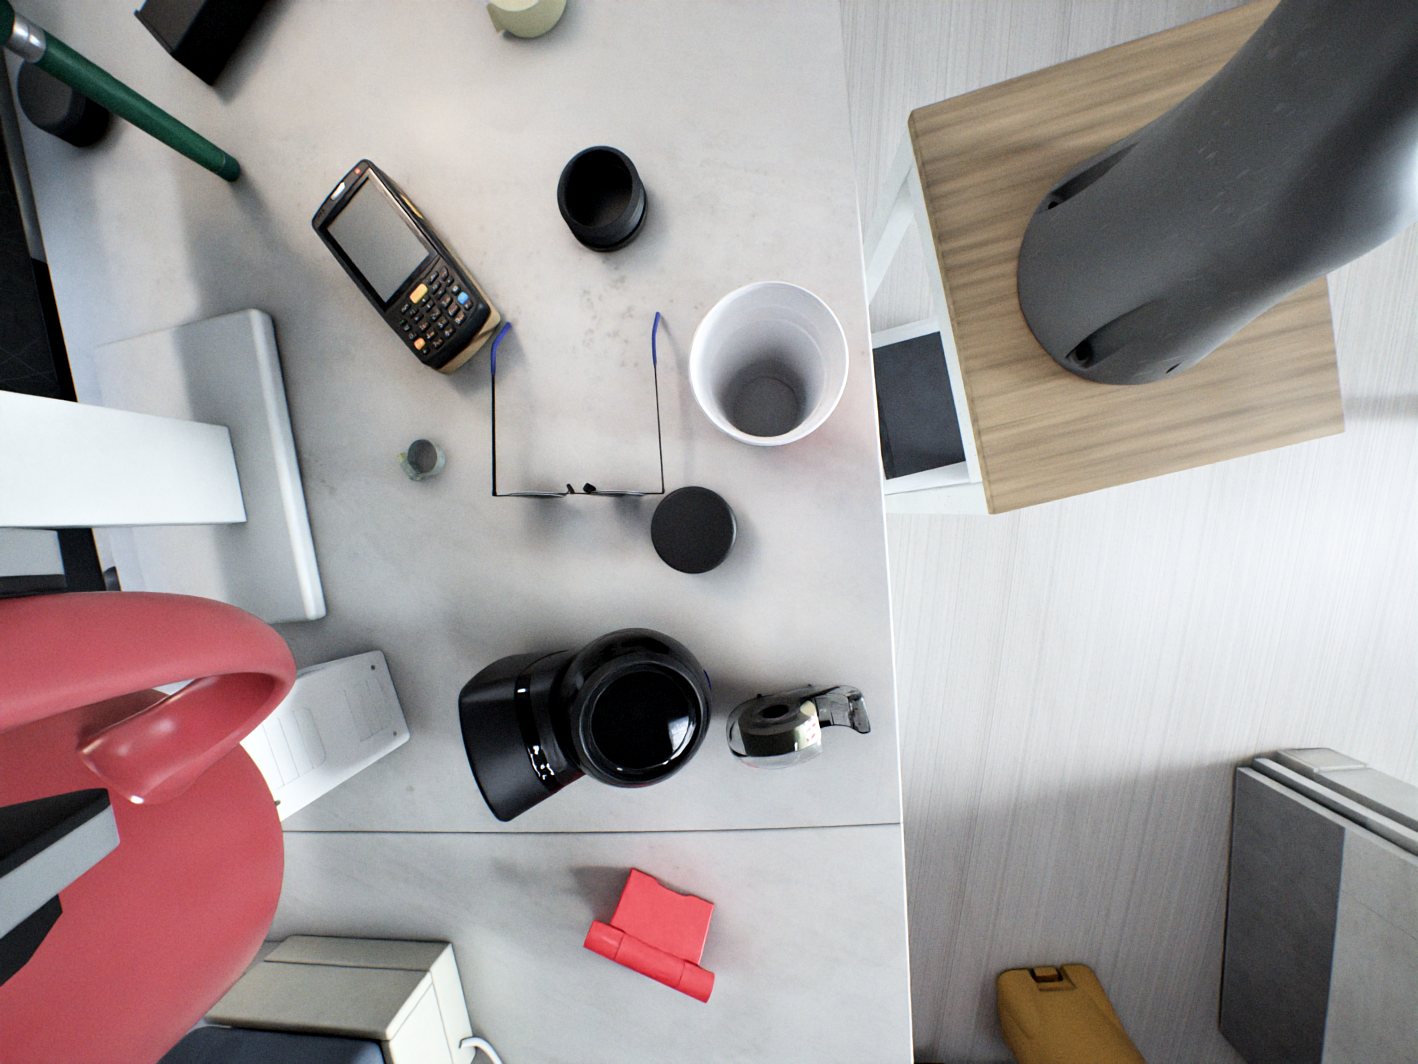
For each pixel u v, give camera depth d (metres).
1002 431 0.497
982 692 1.369
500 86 0.327
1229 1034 1.363
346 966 0.408
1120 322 0.418
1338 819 1.057
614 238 0.319
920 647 1.374
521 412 0.355
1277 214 0.279
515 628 0.377
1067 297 0.430
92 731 0.076
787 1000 0.392
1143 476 0.485
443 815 0.409
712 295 0.329
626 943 0.341
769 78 0.306
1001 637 1.343
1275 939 1.208
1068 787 1.373
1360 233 0.278
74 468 0.276
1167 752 1.326
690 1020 0.406
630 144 0.322
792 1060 0.399
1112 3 1.116
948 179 0.473
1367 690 1.241
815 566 0.344
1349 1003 1.041
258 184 0.357
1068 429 0.489
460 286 0.324
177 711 0.080
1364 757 1.262
